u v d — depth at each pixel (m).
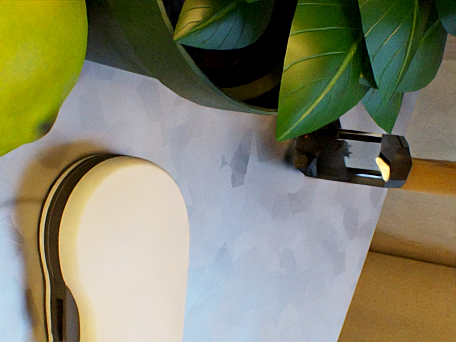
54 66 0.171
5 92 0.164
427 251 0.968
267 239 0.331
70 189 0.244
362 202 0.378
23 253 0.247
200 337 0.308
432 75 0.178
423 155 0.664
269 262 0.333
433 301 0.986
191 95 0.196
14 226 0.244
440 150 0.639
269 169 0.327
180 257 0.269
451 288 0.978
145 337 0.261
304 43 0.152
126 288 0.253
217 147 0.304
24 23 0.161
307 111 0.156
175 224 0.266
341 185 0.364
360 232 0.379
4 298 0.243
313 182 0.349
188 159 0.294
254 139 0.319
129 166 0.250
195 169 0.297
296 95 0.154
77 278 0.240
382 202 0.391
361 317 1.039
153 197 0.258
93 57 0.227
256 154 0.320
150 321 0.262
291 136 0.158
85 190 0.241
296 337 0.352
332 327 0.371
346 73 0.158
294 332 0.351
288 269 0.343
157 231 0.261
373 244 1.038
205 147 0.300
